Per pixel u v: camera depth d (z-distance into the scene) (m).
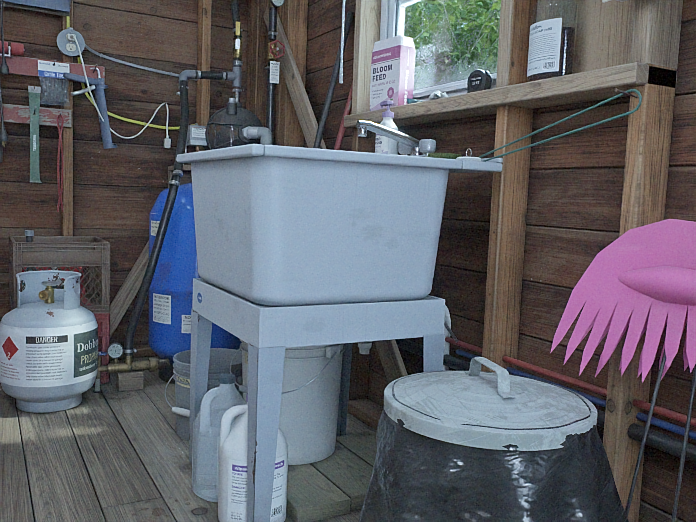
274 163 1.347
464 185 1.912
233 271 1.514
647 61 1.278
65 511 1.559
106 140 2.790
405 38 2.036
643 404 1.341
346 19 2.447
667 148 1.333
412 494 1.072
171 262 2.526
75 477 1.743
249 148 1.307
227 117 2.715
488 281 1.690
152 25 2.974
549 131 1.624
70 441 1.988
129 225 3.016
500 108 1.643
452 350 1.970
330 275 1.448
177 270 2.523
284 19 2.794
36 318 2.166
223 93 3.159
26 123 2.678
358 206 1.452
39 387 2.162
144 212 3.042
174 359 2.042
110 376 2.686
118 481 1.730
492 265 1.676
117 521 1.522
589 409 1.155
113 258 2.996
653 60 1.286
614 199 1.460
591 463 1.084
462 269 1.929
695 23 1.289
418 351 2.014
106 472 1.781
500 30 1.634
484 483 1.042
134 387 2.515
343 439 1.985
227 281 1.558
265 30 3.090
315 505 1.555
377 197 1.471
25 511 1.550
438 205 1.556
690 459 1.245
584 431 1.080
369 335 1.515
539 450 1.040
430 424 1.071
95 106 2.732
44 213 2.843
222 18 3.119
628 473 1.380
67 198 2.798
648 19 1.273
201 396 1.861
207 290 1.697
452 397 1.148
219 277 1.609
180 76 2.678
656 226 1.182
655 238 1.181
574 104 1.554
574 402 1.185
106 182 2.949
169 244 2.523
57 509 1.567
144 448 1.954
